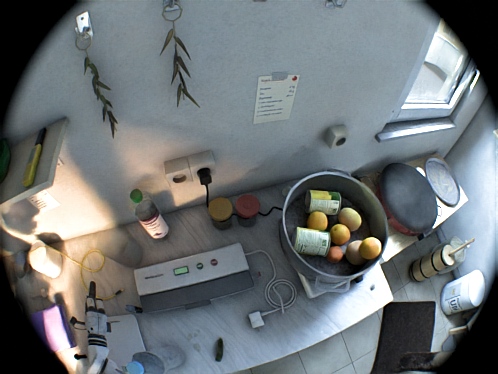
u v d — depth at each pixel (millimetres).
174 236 788
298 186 708
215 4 310
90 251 719
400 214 874
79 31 214
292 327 643
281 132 675
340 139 751
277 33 399
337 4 332
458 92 812
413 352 1145
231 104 532
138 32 304
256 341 617
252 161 749
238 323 647
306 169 902
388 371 1091
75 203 597
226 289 649
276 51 439
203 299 628
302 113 632
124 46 314
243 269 684
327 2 342
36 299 563
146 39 323
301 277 698
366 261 647
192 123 541
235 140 643
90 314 448
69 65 282
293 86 538
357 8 362
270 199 884
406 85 677
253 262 756
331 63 501
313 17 377
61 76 289
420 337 1209
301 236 649
